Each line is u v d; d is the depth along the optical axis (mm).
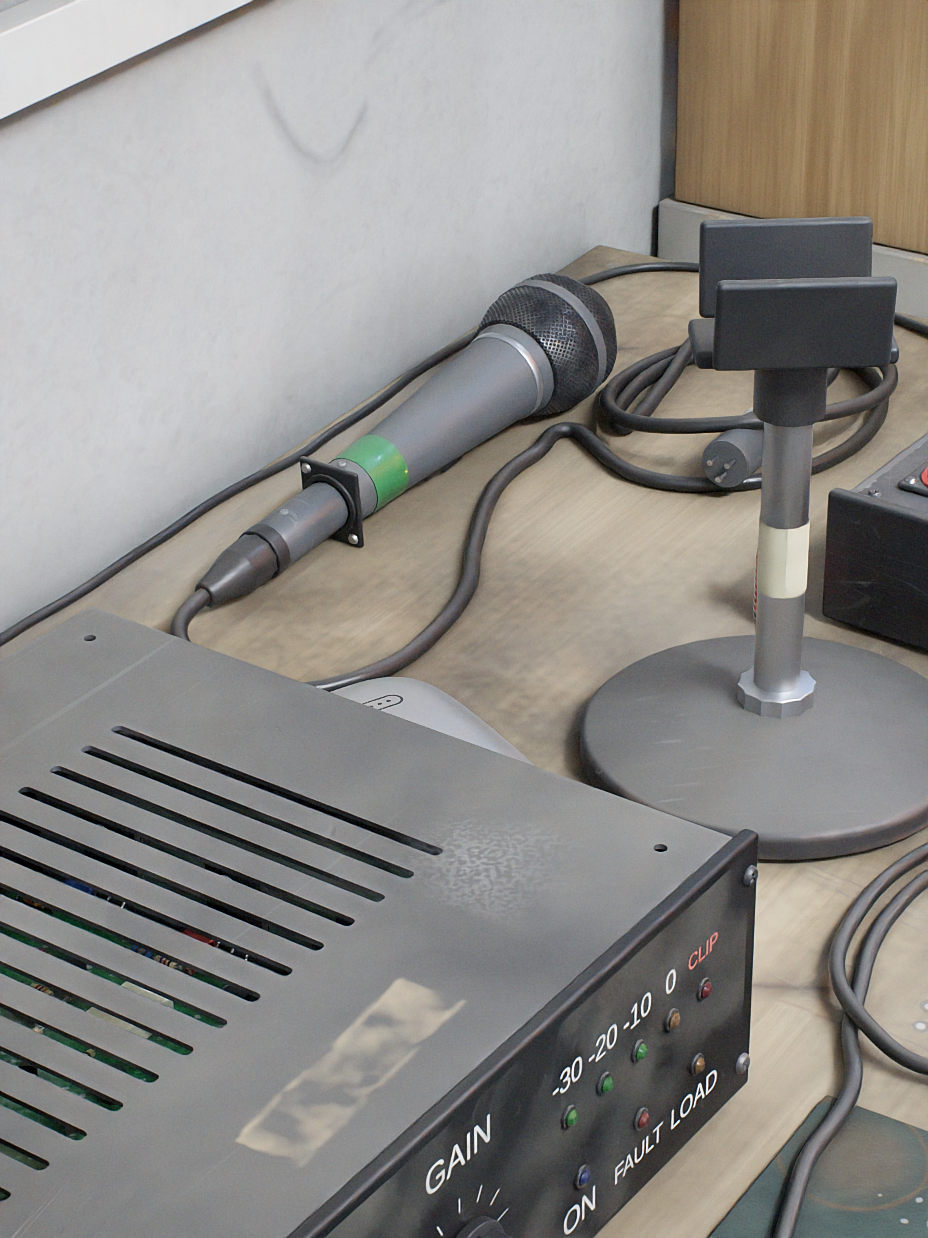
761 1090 833
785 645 953
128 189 1057
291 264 1157
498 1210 723
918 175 1322
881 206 1338
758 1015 862
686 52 1358
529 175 1296
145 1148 683
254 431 1164
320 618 1063
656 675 999
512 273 1305
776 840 923
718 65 1352
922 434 1184
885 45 1304
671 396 1216
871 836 928
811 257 918
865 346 888
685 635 1050
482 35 1234
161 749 843
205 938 846
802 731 956
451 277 1262
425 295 1248
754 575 1087
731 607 1067
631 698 987
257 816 828
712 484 1139
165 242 1084
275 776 817
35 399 1043
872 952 881
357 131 1173
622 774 952
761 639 955
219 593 1056
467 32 1223
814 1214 784
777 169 1359
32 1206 666
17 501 1049
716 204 1384
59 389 1053
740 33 1339
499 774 816
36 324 1033
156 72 1054
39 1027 825
